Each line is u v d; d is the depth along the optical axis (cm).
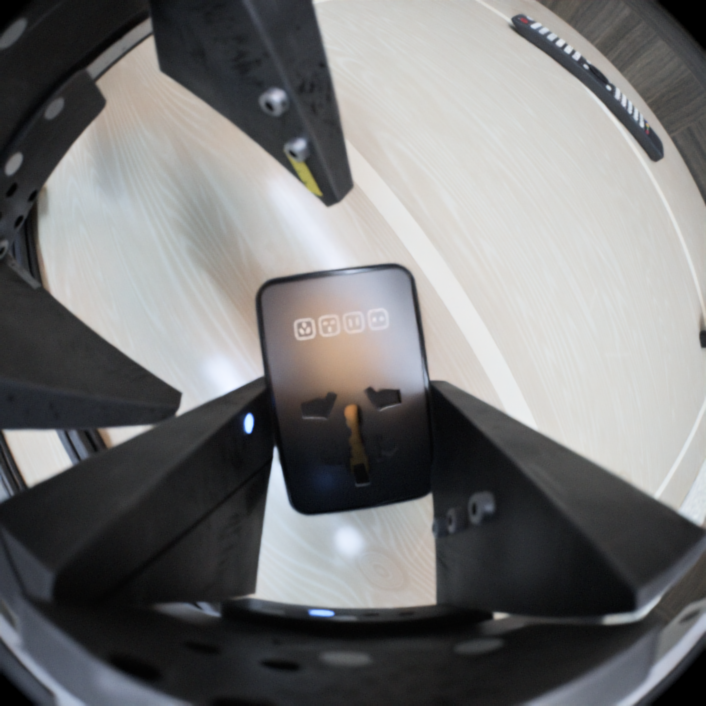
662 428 15.4
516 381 14.7
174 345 14.1
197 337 14.1
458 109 14.6
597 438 15.0
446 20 14.7
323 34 14.3
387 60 14.5
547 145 14.9
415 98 14.5
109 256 13.9
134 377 6.8
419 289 14.5
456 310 14.6
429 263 14.5
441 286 14.5
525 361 14.7
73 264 13.8
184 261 14.1
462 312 14.6
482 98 14.7
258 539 7.4
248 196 14.2
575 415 14.9
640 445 15.2
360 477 9.9
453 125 14.6
